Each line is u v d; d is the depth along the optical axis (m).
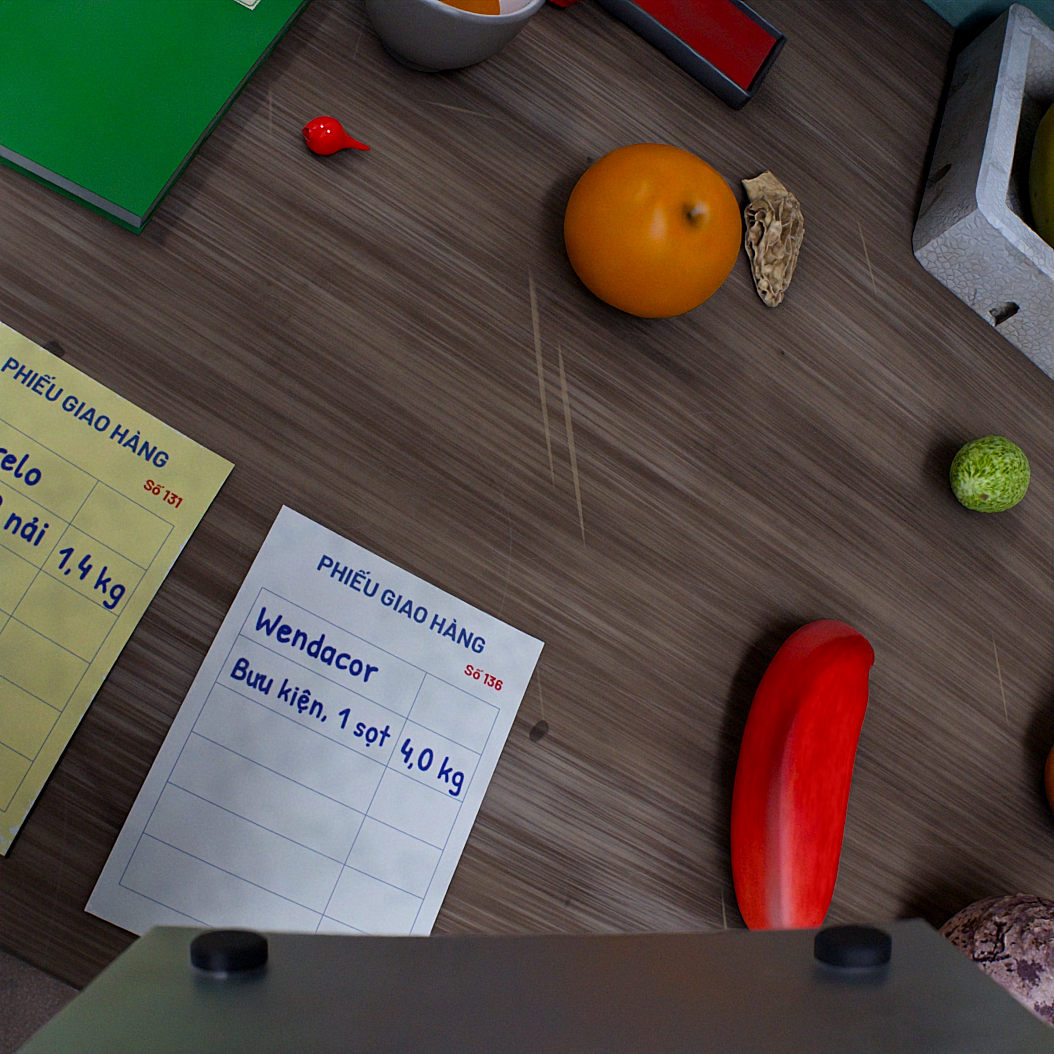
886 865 0.420
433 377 0.396
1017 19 0.560
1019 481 0.460
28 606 0.315
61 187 0.354
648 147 0.394
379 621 0.361
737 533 0.433
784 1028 0.064
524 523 0.394
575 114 0.461
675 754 0.394
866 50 0.571
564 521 0.401
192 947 0.075
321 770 0.339
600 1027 0.065
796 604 0.436
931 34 0.608
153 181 0.357
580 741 0.380
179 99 0.370
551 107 0.457
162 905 0.307
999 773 0.459
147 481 0.342
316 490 0.365
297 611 0.351
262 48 0.391
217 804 0.323
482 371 0.405
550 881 0.361
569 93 0.464
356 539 0.367
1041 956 0.356
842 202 0.519
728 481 0.438
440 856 0.347
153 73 0.369
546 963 0.077
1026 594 0.497
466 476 0.390
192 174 0.378
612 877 0.370
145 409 0.348
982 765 0.456
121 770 0.315
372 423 0.381
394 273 0.401
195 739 0.326
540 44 0.466
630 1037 0.063
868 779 0.427
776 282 0.468
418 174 0.418
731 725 0.407
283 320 0.377
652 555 0.413
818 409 0.471
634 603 0.404
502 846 0.358
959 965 0.072
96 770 0.312
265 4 0.397
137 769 0.317
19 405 0.331
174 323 0.360
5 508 0.320
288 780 0.334
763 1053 0.060
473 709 0.366
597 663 0.391
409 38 0.397
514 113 0.447
